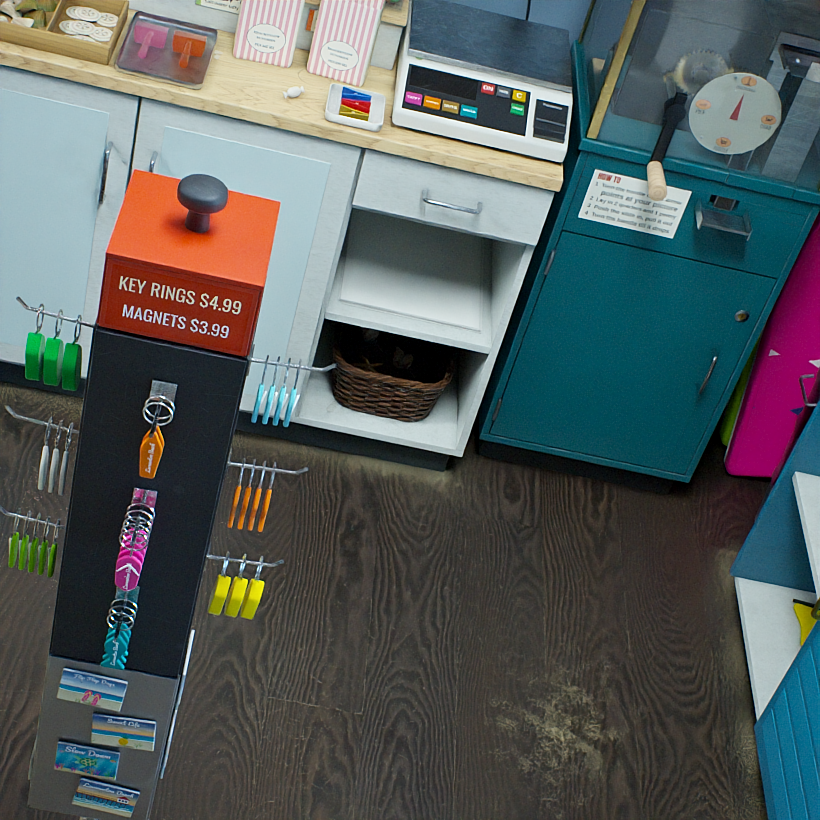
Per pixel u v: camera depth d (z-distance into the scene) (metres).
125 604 1.701
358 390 3.577
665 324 3.373
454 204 3.084
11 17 2.991
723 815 3.051
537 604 3.364
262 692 3.016
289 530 3.359
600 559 3.515
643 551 3.568
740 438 3.776
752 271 3.277
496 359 3.590
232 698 2.989
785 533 3.336
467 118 3.017
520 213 3.090
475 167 3.016
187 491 1.621
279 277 3.213
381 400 3.498
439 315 3.358
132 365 1.519
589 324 3.383
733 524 3.712
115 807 1.958
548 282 3.318
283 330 3.299
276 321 3.285
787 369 3.679
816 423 3.142
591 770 3.059
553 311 3.365
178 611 1.736
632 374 3.463
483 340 3.341
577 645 3.300
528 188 3.054
